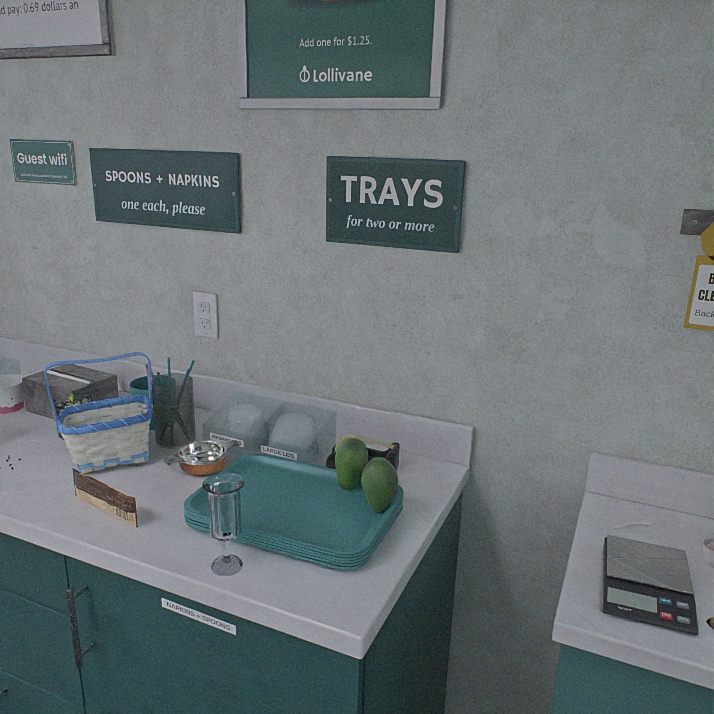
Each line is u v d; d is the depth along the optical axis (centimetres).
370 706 105.7
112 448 134.6
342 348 151.0
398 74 127.9
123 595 116.3
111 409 146.1
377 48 128.2
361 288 144.8
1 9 163.4
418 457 147.3
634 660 93.4
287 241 149.3
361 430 152.5
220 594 102.3
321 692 102.7
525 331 132.4
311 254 147.6
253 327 159.7
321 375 155.4
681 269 117.7
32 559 124.6
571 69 116.2
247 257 154.8
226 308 161.4
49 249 180.6
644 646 92.8
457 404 143.0
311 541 107.3
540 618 149.1
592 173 119.4
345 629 94.6
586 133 118.0
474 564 152.3
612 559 107.3
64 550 115.7
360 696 100.7
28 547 124.1
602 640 94.6
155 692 120.2
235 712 112.5
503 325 134.0
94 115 161.8
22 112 171.1
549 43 116.5
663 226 117.0
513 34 118.5
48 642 130.1
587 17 113.0
